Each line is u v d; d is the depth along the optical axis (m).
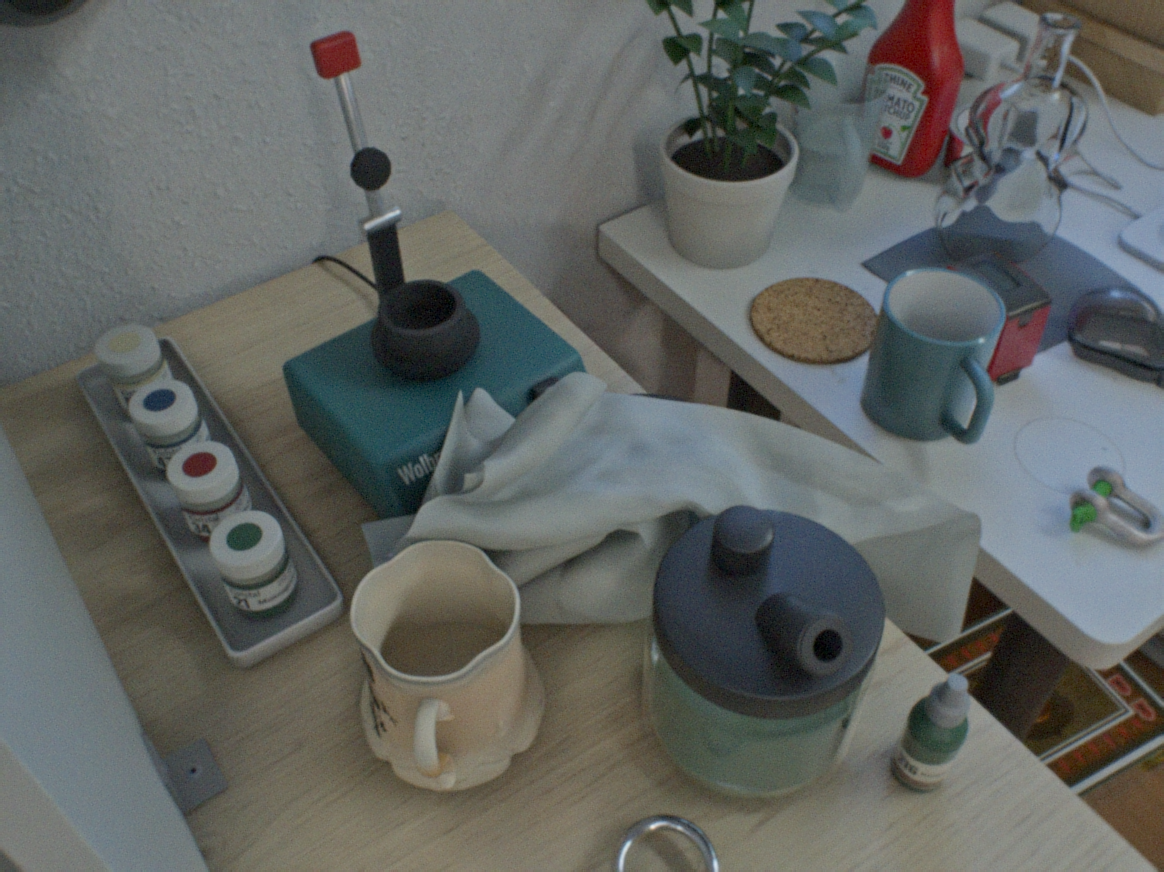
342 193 0.786
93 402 0.652
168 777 0.489
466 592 0.497
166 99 0.668
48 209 0.666
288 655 0.546
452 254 0.768
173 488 0.560
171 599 0.570
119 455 0.621
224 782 0.498
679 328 1.135
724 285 0.891
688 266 0.908
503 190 0.875
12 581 0.308
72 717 0.284
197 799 0.493
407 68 0.755
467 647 0.533
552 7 0.796
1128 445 0.765
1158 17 1.013
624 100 0.894
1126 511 0.725
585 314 1.031
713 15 0.819
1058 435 0.773
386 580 0.470
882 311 0.729
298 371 0.598
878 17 1.020
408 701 0.444
